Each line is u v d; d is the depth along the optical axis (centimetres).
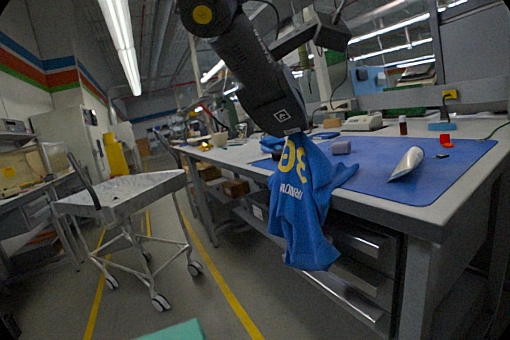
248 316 115.8
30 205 135.7
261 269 156.3
